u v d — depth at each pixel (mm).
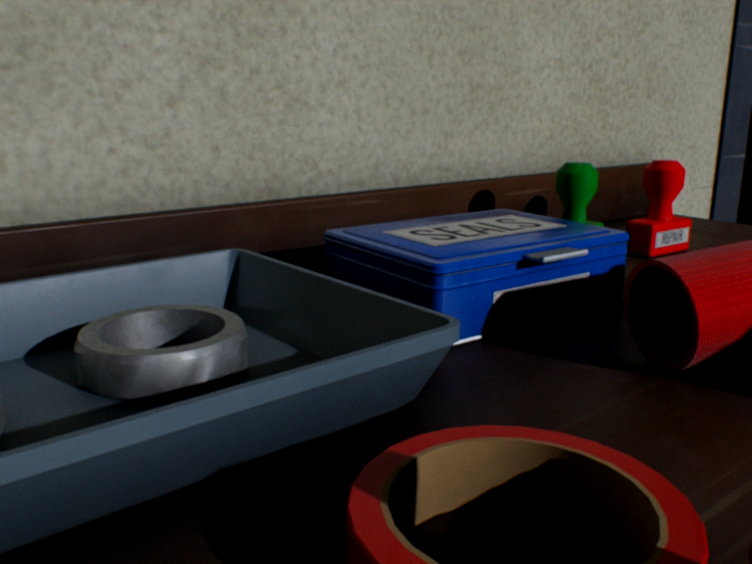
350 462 276
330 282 385
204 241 493
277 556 220
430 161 639
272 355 376
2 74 416
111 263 456
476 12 637
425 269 390
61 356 373
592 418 314
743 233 733
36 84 429
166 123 483
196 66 488
